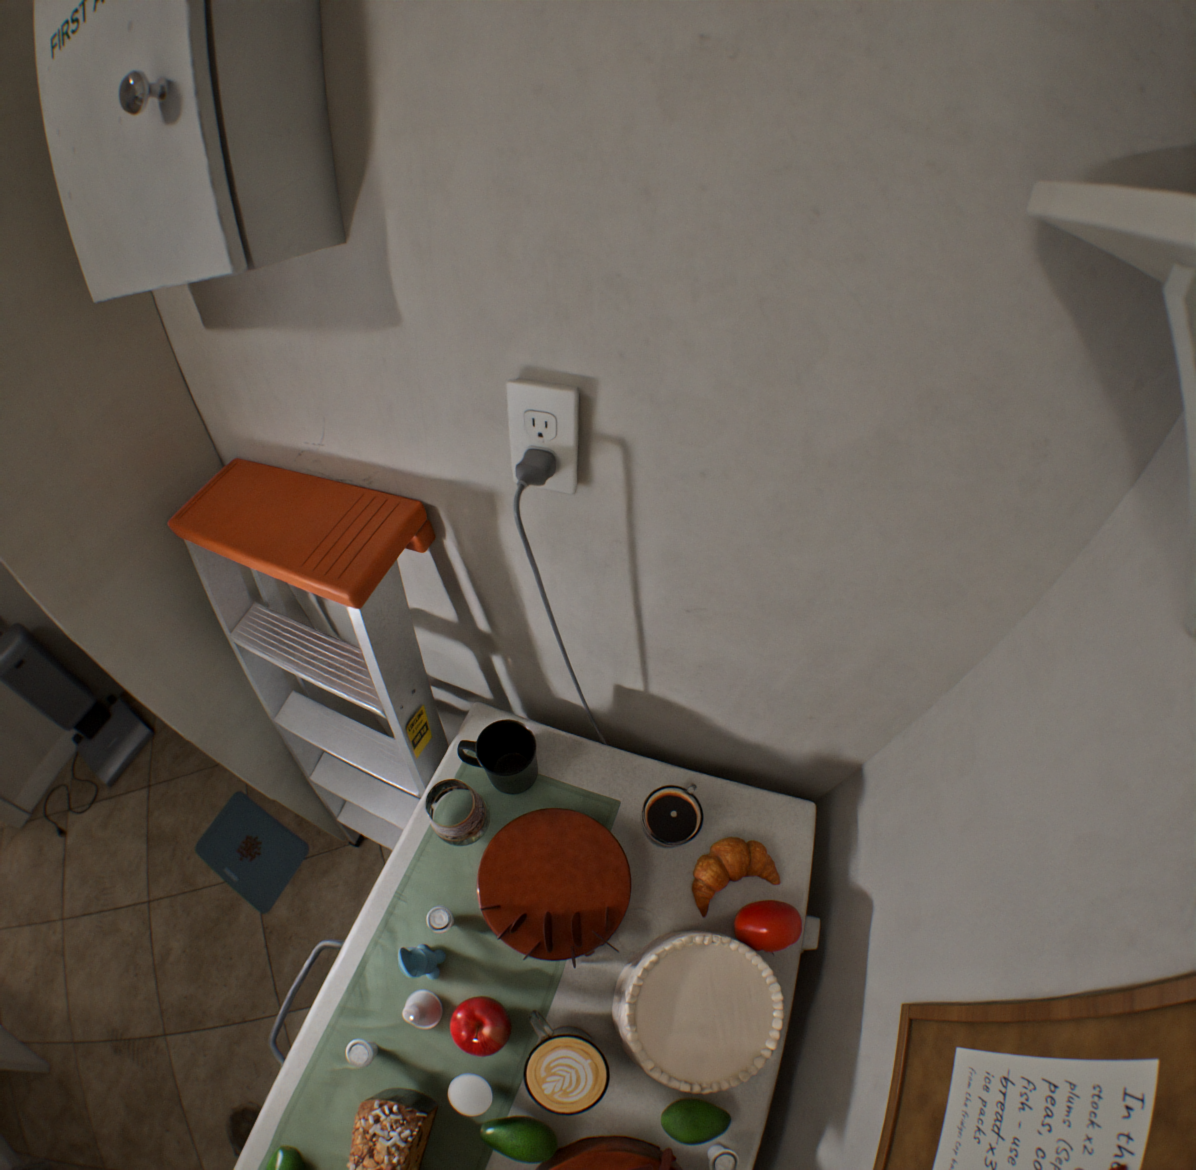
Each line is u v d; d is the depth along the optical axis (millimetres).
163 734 1412
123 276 284
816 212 247
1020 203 190
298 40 199
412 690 642
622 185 272
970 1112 177
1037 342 242
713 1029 388
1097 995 148
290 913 1079
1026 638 385
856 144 208
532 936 476
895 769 574
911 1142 202
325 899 1130
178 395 548
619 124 242
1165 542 227
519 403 408
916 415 316
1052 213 151
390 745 805
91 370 403
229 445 626
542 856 549
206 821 1222
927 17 135
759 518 434
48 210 257
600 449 437
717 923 534
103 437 449
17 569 361
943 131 182
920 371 293
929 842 436
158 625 604
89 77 138
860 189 227
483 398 436
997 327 249
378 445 525
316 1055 365
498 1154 313
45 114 155
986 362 268
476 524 567
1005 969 247
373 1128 266
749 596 507
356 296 390
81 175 208
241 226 251
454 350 407
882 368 303
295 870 1173
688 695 683
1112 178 148
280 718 823
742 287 299
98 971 758
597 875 535
